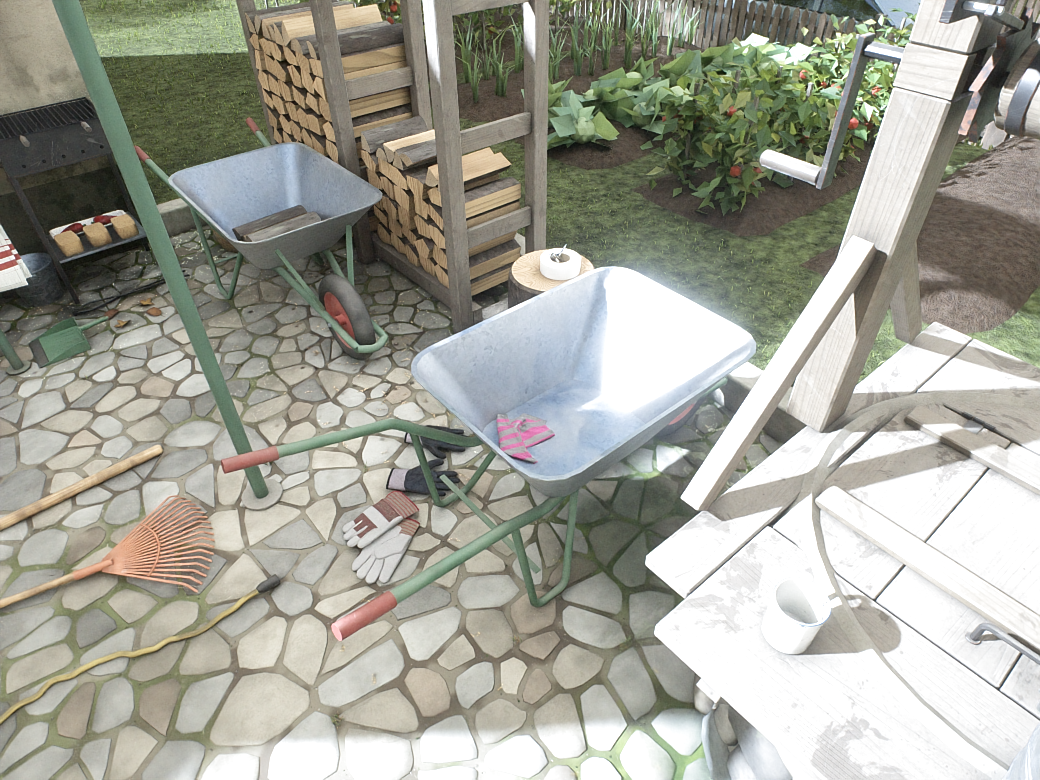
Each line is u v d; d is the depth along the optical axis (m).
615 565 2.095
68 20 1.312
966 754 0.920
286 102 3.389
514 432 2.035
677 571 1.156
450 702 1.781
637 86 4.818
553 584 2.050
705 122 3.595
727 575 1.149
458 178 2.528
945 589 1.117
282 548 2.156
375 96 3.130
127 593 2.026
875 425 1.429
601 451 2.006
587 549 2.149
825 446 1.367
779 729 0.954
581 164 4.192
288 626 1.950
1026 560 1.167
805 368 1.362
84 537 2.186
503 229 2.850
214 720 1.744
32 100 3.035
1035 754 0.750
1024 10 0.882
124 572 2.048
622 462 2.435
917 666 1.022
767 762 1.271
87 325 3.007
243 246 2.496
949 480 1.310
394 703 1.774
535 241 2.982
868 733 0.948
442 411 2.641
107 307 3.222
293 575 2.078
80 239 3.250
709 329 2.057
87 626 1.942
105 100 1.421
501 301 3.153
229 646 1.900
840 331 1.262
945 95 0.957
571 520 1.973
